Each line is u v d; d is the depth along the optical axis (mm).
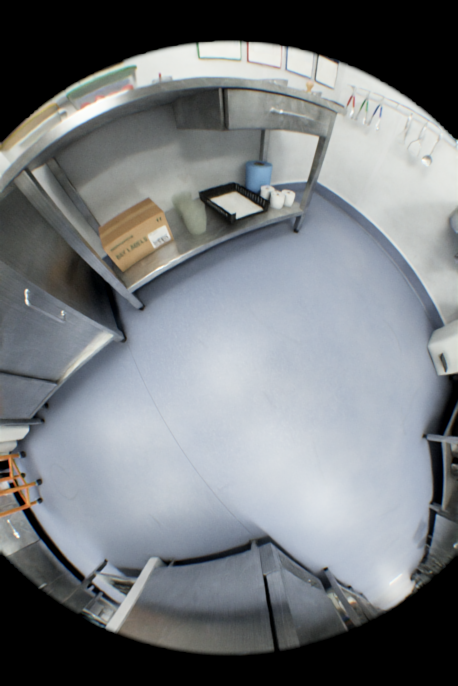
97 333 593
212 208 769
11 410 386
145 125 262
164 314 849
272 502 618
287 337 803
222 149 570
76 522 510
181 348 805
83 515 545
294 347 791
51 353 464
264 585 211
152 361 795
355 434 677
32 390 465
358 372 750
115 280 580
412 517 400
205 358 791
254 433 708
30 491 508
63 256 396
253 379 764
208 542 553
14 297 205
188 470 672
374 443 653
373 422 683
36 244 238
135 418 732
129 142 314
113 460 676
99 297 619
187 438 709
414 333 786
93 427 717
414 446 605
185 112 214
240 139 525
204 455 689
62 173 219
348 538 484
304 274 885
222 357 790
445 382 678
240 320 828
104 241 532
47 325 369
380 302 841
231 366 780
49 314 318
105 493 618
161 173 578
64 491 584
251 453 687
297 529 557
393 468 592
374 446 648
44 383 511
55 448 669
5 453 454
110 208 596
